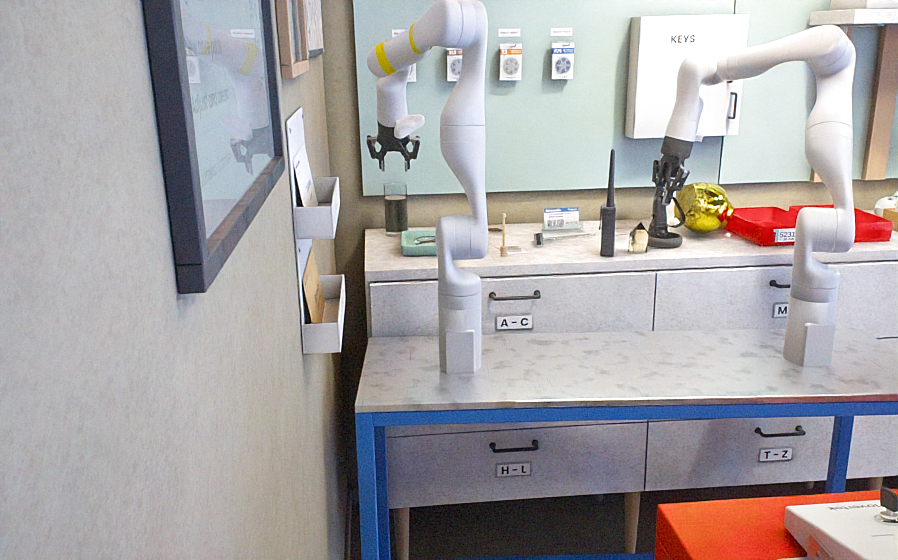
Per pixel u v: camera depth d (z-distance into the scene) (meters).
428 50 1.688
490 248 2.095
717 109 2.255
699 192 2.150
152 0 0.433
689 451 2.122
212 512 0.556
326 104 2.225
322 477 1.547
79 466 0.317
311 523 1.288
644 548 2.355
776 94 2.344
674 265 1.987
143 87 0.429
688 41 2.192
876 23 2.104
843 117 1.712
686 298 1.996
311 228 1.175
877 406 1.602
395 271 1.908
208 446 0.549
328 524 1.668
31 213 0.282
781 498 0.949
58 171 0.308
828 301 1.685
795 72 2.332
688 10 2.247
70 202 0.319
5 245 0.261
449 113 1.585
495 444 2.048
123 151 0.389
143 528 0.397
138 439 0.394
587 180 2.351
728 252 2.029
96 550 0.332
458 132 1.580
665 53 2.194
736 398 1.583
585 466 2.099
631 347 1.834
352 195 2.304
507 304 1.946
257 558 0.741
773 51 1.845
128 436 0.379
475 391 1.608
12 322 0.264
